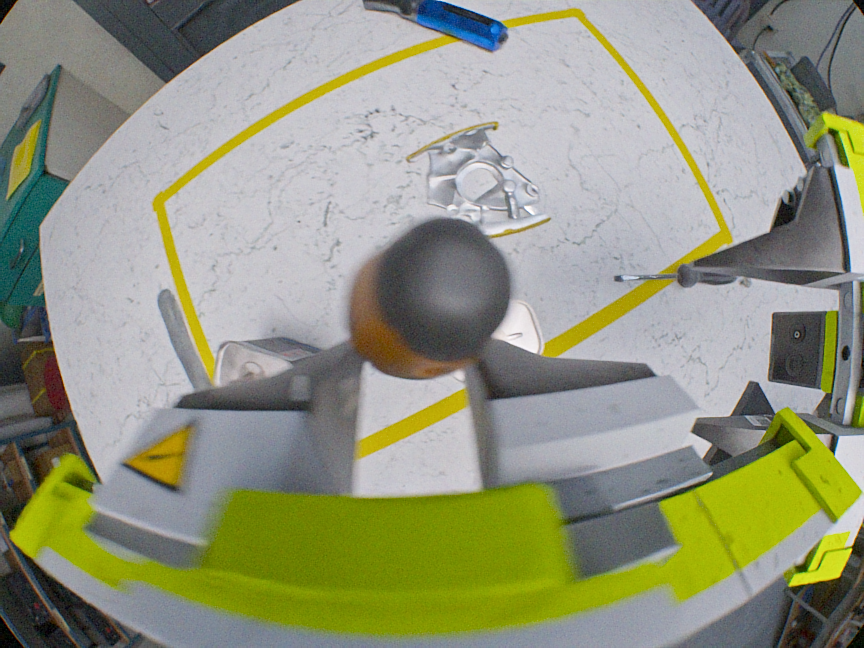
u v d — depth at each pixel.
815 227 0.059
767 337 0.350
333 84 0.353
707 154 0.352
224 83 0.354
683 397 0.050
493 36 0.318
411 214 0.352
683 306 0.350
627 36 0.353
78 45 0.329
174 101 0.354
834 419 0.062
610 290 0.351
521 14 0.354
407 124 0.352
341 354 0.091
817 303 0.349
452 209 0.348
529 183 0.347
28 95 0.301
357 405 0.096
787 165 0.351
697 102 0.352
